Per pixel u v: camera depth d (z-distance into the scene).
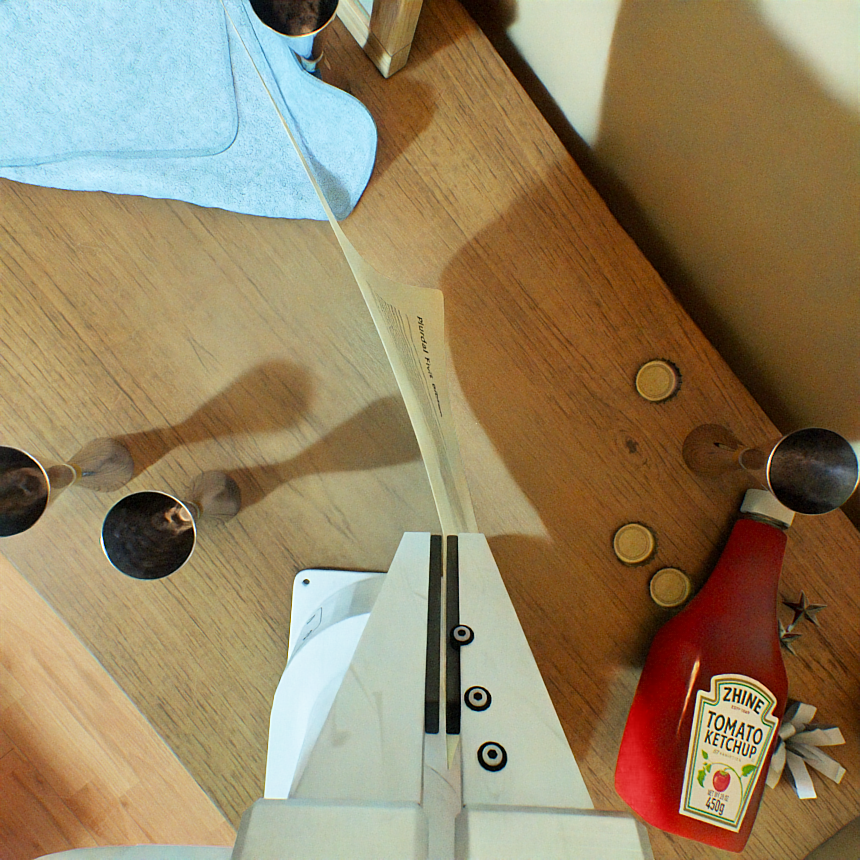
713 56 0.301
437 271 0.433
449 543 0.113
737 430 0.444
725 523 0.446
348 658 0.363
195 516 0.350
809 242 0.327
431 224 0.431
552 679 0.448
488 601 0.101
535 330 0.437
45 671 1.182
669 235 0.433
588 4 0.352
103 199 0.425
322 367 0.434
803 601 0.429
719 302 0.437
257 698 0.443
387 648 0.094
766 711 0.403
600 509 0.444
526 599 0.445
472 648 0.094
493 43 0.469
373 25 0.393
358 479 0.438
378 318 0.140
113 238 0.427
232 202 0.417
